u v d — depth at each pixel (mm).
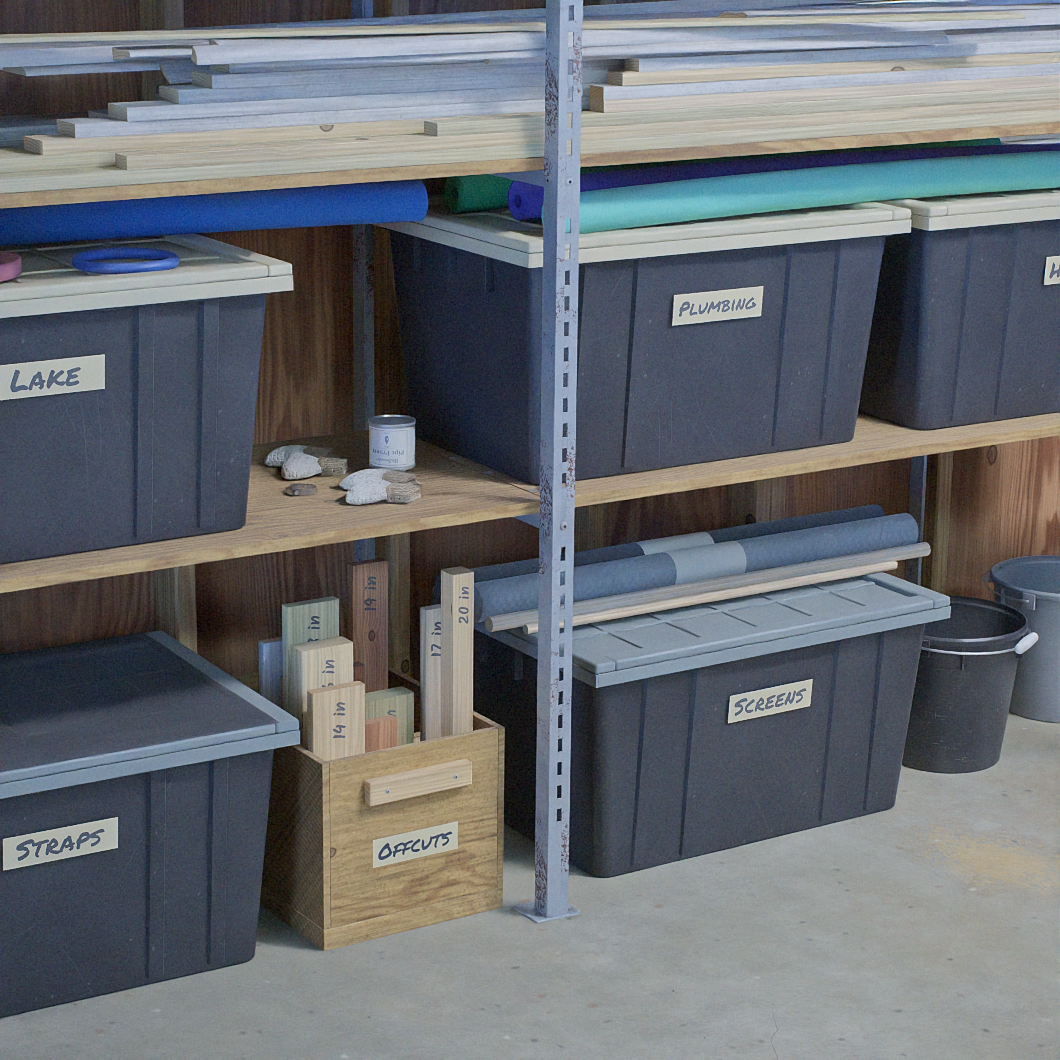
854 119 4176
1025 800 4684
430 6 4490
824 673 4441
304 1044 3732
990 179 4469
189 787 3840
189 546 3746
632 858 4328
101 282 3573
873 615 4436
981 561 5466
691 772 4337
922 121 4245
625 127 3949
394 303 4483
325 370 4545
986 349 4503
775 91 4081
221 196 3960
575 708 4259
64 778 3705
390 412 4532
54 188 3493
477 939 4083
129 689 4024
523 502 4004
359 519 3898
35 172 3513
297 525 3861
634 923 4149
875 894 4271
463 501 4005
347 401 4582
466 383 4207
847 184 4300
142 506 3725
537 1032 3777
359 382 4449
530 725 4393
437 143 3784
